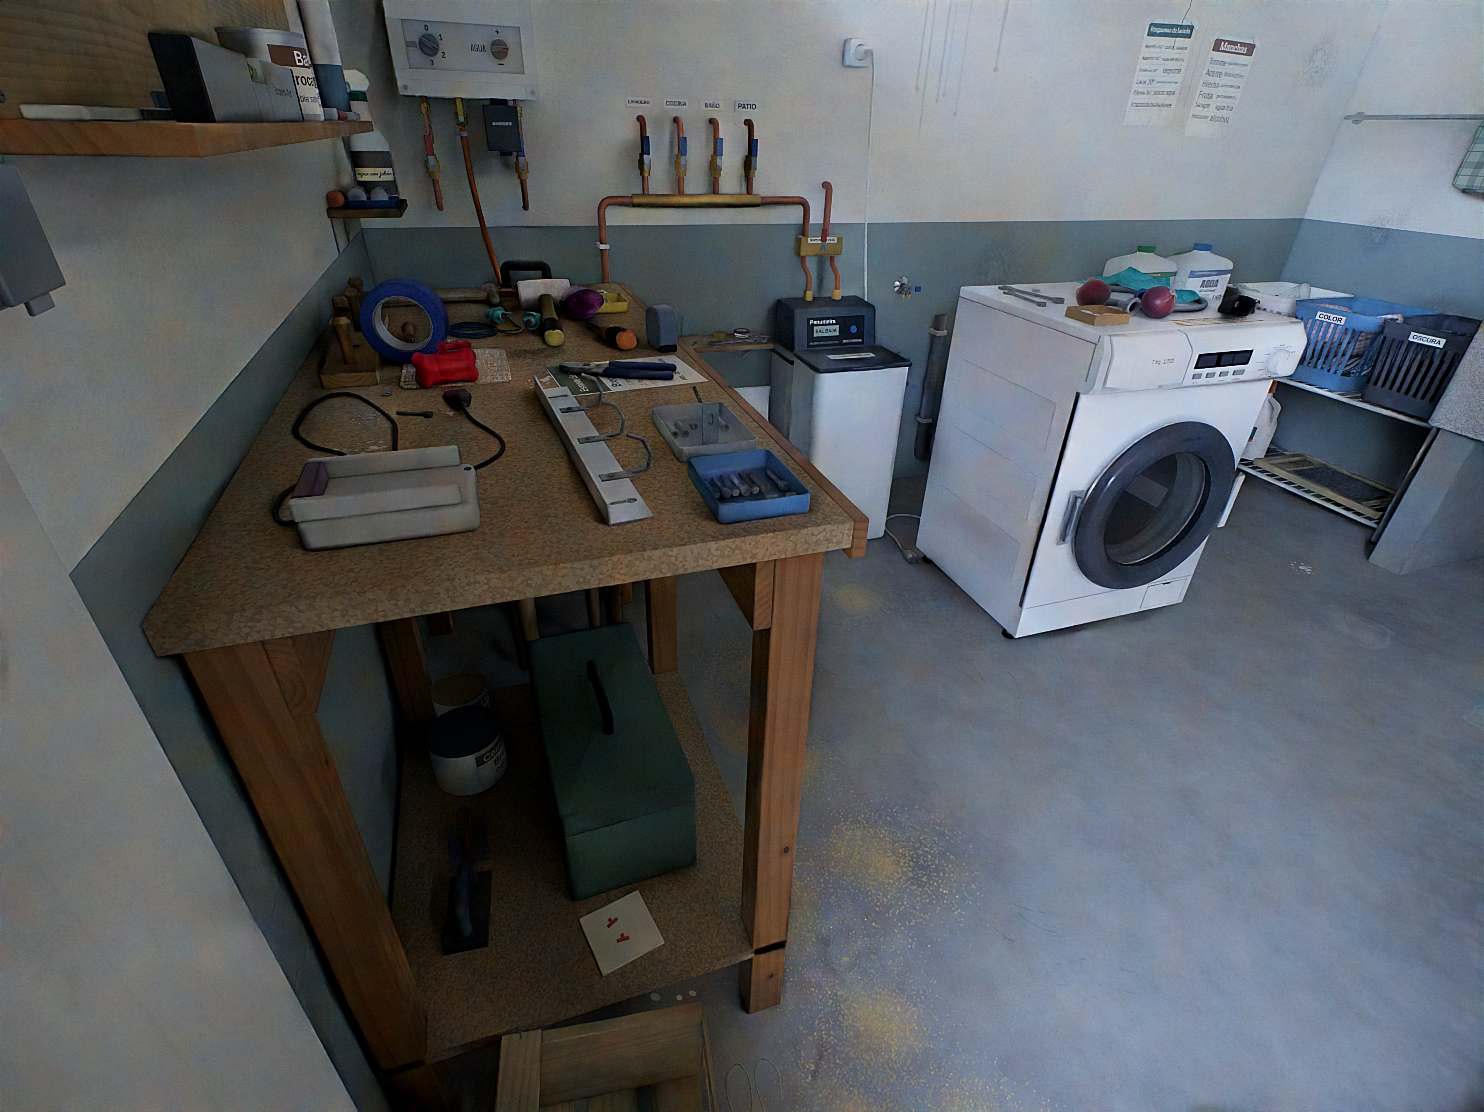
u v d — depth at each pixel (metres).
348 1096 0.630
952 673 1.863
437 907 1.080
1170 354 1.540
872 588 2.200
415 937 1.040
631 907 1.084
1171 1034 1.124
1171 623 2.083
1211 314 1.723
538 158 1.955
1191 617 2.112
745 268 2.286
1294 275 2.992
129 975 0.353
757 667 0.808
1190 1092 1.056
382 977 0.810
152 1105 0.356
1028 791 1.534
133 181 0.626
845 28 2.043
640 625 2.005
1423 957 1.242
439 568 0.602
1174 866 1.385
